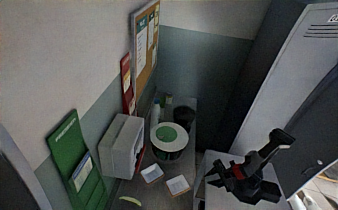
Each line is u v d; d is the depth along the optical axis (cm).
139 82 111.6
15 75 32.7
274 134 94.0
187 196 105.3
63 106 45.8
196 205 171.9
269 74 113.9
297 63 108.1
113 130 75.4
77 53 47.6
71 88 47.7
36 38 35.2
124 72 82.9
